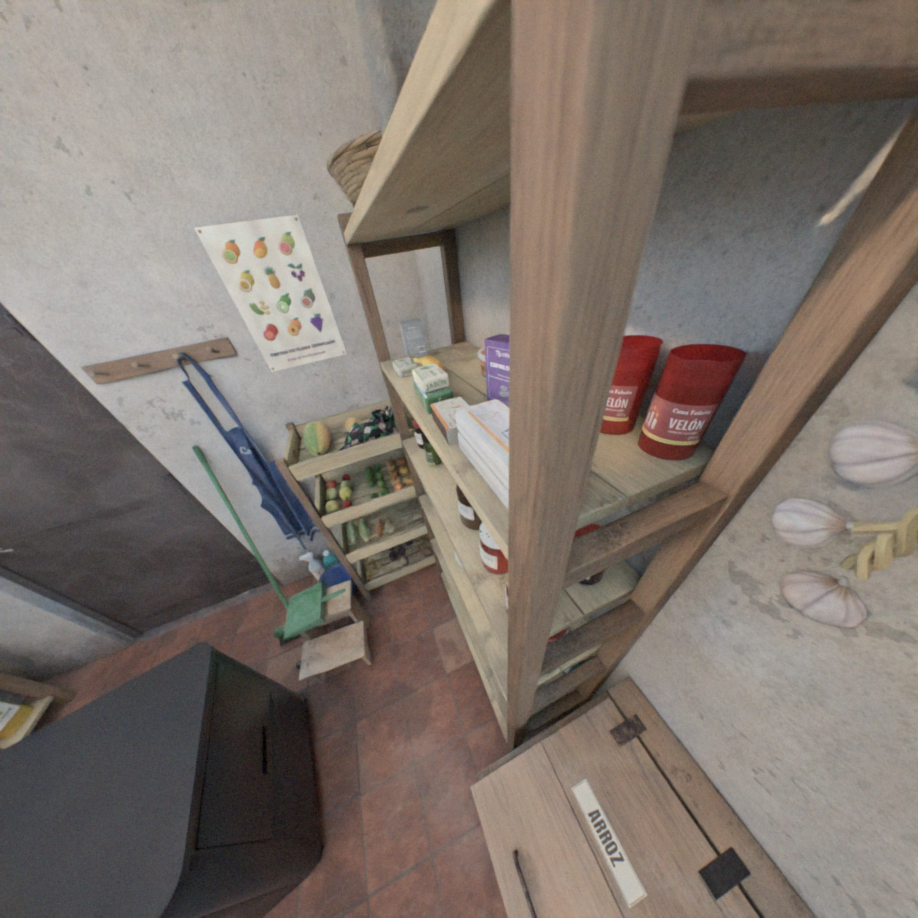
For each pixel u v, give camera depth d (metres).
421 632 1.637
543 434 0.153
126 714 0.818
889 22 0.102
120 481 1.348
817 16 0.093
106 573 1.572
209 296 1.059
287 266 1.090
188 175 0.890
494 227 0.648
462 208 0.508
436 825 1.070
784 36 0.092
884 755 0.308
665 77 0.083
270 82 0.850
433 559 1.841
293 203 1.006
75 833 0.641
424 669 1.486
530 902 0.506
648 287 0.379
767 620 0.375
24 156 0.773
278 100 0.873
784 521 0.264
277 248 1.053
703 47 0.086
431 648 1.562
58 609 1.548
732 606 0.413
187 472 1.373
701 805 0.545
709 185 0.292
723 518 0.354
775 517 0.272
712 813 0.536
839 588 0.259
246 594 2.017
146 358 1.077
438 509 0.794
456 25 0.117
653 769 0.591
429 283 1.173
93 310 0.973
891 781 0.310
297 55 0.842
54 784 0.715
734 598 0.406
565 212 0.096
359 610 1.606
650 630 0.595
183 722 0.782
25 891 0.585
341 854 1.047
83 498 1.331
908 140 0.172
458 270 0.887
